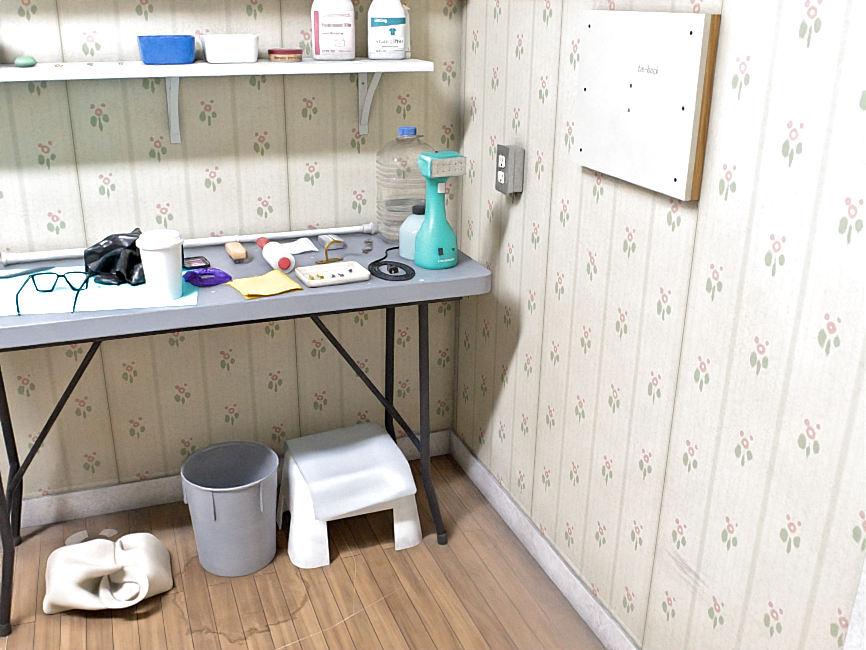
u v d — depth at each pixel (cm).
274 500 215.5
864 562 118.1
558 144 188.2
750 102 130.8
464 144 237.2
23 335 166.5
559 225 192.1
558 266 194.8
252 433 248.1
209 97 212.5
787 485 132.9
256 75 214.7
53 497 231.7
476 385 249.6
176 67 187.9
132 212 215.2
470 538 231.0
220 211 223.1
